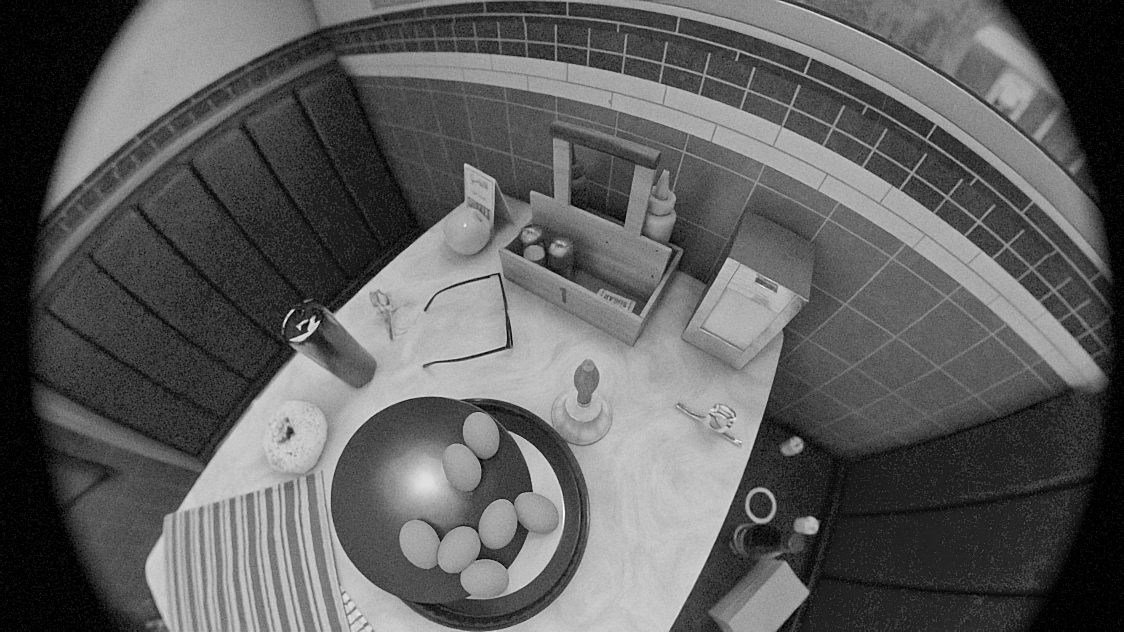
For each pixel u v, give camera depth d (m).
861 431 0.553
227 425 0.641
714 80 0.299
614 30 0.308
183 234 0.420
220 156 0.428
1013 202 0.160
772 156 0.328
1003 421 0.273
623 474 0.381
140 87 0.244
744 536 0.475
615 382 0.446
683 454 0.394
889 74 0.186
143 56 0.217
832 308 0.421
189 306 0.480
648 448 0.398
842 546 0.484
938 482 0.352
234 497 0.320
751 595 0.449
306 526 0.316
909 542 0.344
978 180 0.179
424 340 0.475
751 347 0.400
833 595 0.422
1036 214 0.144
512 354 0.466
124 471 0.423
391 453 0.345
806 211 0.350
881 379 0.439
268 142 0.509
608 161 0.474
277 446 0.334
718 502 0.360
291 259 0.688
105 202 0.261
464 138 0.600
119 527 0.396
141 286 0.364
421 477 0.342
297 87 0.512
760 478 0.638
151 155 0.331
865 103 0.218
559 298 0.488
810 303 0.442
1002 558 0.177
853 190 0.291
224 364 0.611
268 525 0.309
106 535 0.350
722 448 0.397
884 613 0.301
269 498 0.330
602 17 0.300
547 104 0.445
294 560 0.290
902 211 0.264
